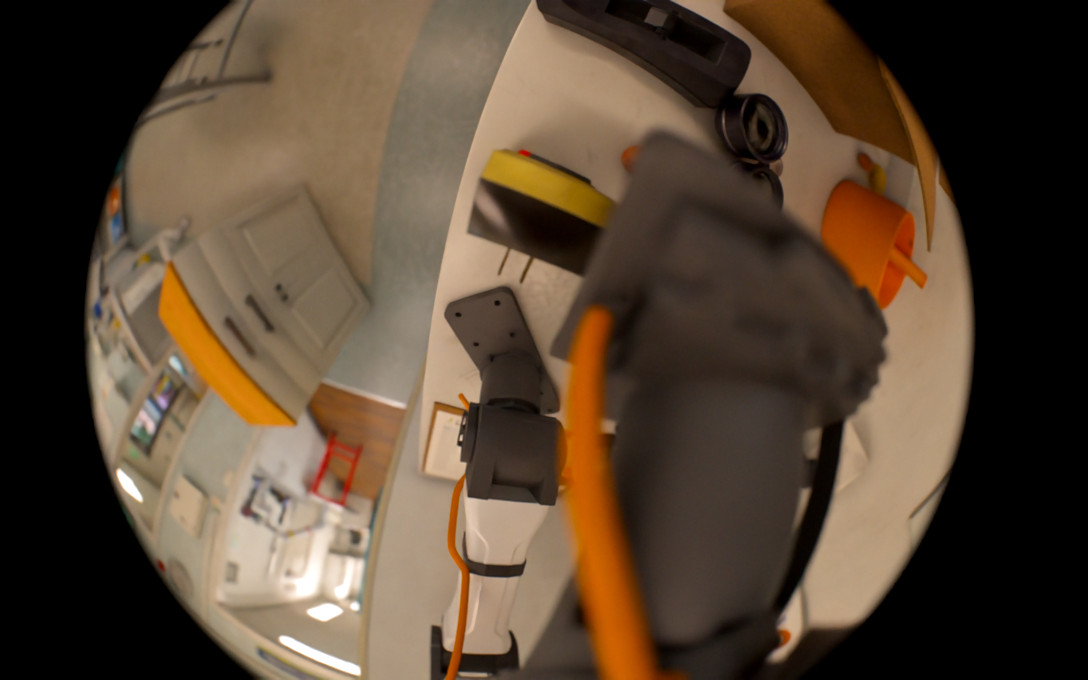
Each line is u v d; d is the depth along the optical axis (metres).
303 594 1.706
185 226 0.712
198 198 0.677
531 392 0.249
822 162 0.128
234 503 0.733
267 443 1.288
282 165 0.770
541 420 0.205
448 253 0.220
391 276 1.214
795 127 0.117
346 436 2.389
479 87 0.709
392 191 0.951
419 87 0.684
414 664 0.202
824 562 0.099
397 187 0.943
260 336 0.640
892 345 0.119
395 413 1.998
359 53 0.526
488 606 0.143
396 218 1.030
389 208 0.998
